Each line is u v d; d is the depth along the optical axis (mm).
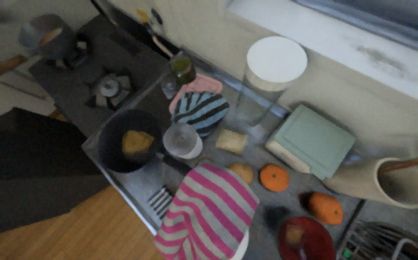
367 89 230
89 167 834
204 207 310
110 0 640
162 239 334
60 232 1164
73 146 817
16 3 589
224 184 315
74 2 710
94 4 848
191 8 352
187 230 341
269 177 341
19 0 590
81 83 591
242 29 302
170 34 521
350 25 245
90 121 532
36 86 791
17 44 654
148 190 398
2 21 589
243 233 290
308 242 316
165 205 378
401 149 275
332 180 328
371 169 247
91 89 577
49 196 752
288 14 266
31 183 583
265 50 216
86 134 516
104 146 420
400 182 262
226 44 369
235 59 391
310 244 312
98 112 541
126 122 462
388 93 215
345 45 234
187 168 334
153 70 579
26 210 743
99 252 1095
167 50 574
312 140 288
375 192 241
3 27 599
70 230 1161
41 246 1144
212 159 408
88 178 826
